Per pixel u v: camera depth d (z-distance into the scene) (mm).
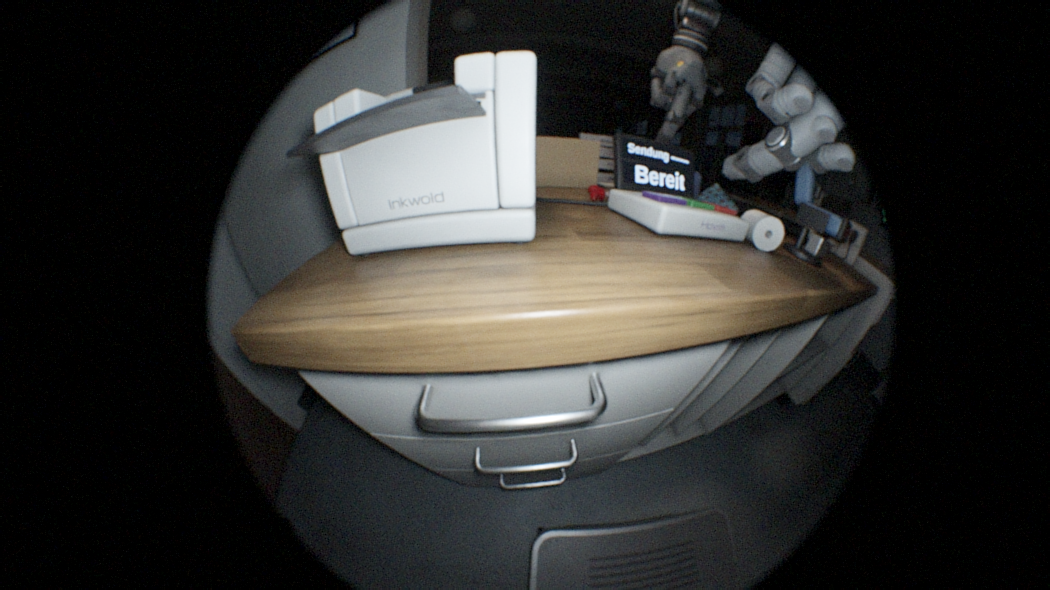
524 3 1133
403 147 97
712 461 642
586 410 137
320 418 669
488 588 320
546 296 98
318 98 202
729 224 194
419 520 468
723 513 317
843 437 464
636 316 97
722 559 217
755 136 1790
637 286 109
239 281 339
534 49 2382
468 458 289
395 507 481
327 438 606
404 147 97
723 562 209
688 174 263
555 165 516
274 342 72
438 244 144
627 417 246
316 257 156
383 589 209
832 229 155
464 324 86
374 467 580
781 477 486
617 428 270
